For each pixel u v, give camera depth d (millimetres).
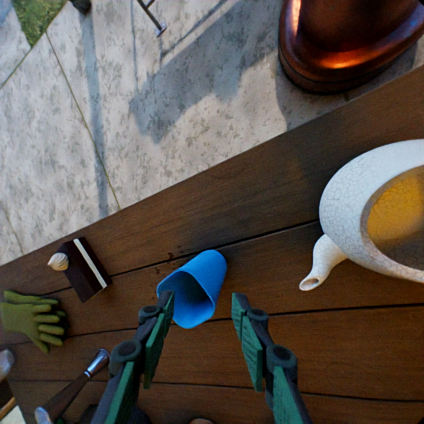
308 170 232
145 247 350
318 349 264
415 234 201
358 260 178
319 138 223
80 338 474
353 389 256
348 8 542
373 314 233
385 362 237
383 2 509
